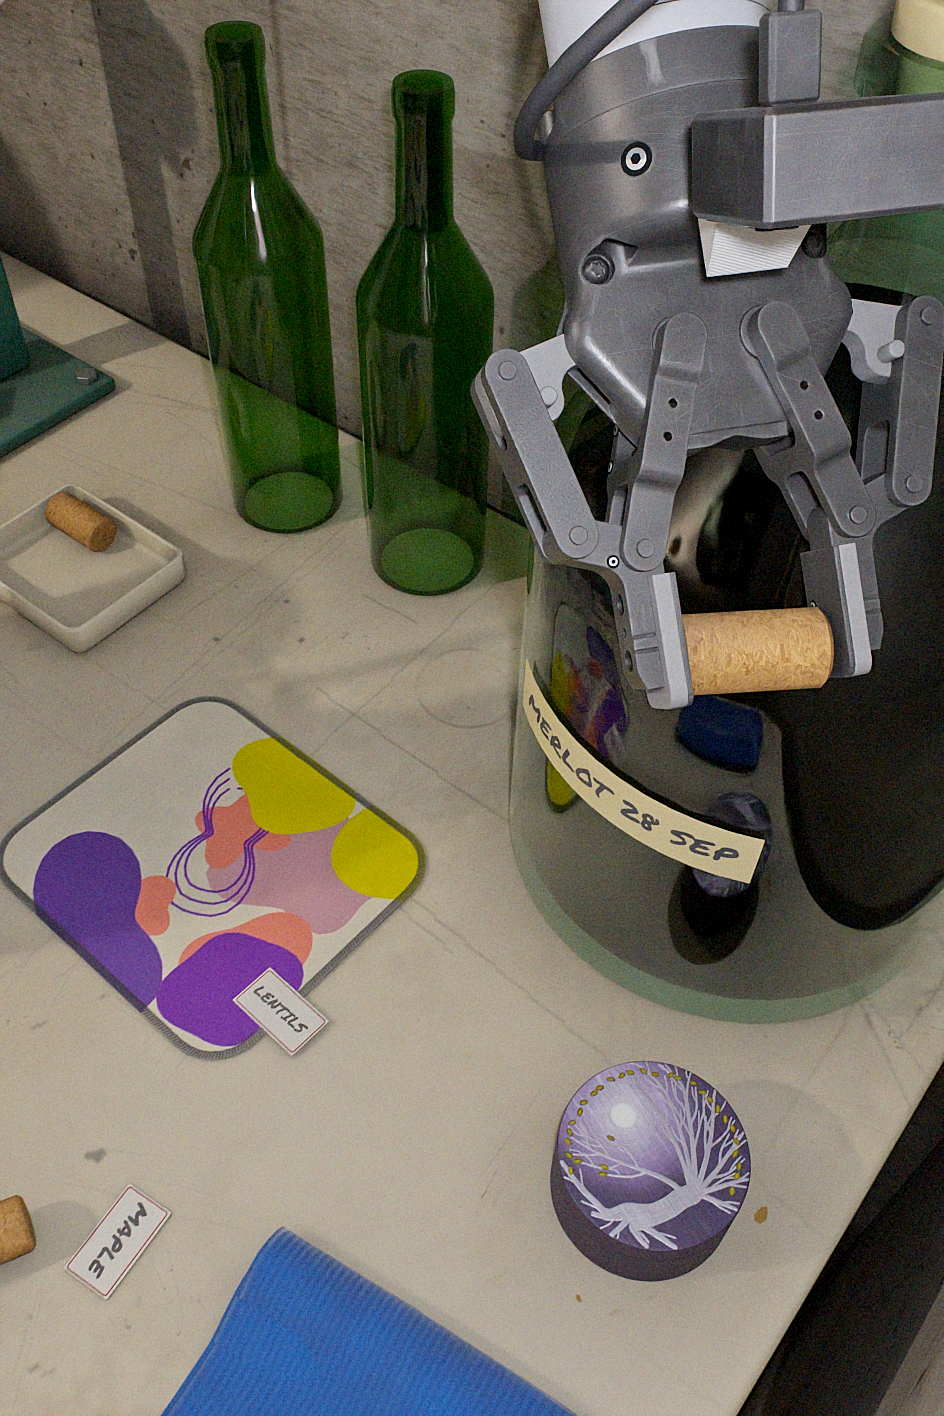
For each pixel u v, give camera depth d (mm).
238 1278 507
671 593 335
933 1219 723
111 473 844
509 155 656
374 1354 472
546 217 665
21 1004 586
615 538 336
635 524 332
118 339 949
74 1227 519
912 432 343
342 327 832
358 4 659
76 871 633
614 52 309
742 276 335
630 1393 481
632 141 310
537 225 673
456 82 649
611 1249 489
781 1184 535
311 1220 523
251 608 761
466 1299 503
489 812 663
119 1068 566
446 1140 546
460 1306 501
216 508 821
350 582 777
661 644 336
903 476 343
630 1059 572
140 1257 512
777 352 328
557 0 326
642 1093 518
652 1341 493
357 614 758
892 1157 1025
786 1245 518
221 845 644
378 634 748
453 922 619
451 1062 570
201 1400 473
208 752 684
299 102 731
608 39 269
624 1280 509
